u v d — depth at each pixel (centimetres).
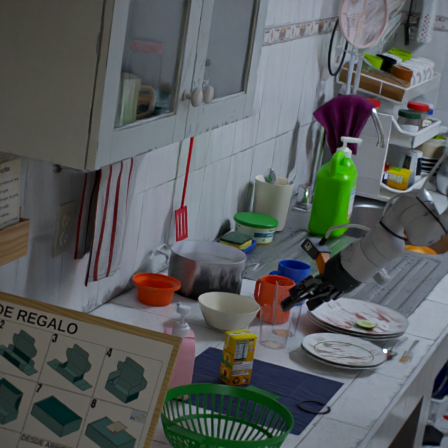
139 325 290.5
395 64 457.2
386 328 306.0
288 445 239.5
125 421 202.5
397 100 444.8
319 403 261.1
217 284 312.3
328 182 382.4
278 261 355.7
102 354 206.4
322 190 383.5
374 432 251.5
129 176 278.8
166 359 203.8
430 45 499.9
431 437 456.7
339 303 316.7
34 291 266.4
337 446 242.3
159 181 318.0
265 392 236.4
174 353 203.9
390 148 476.9
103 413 203.6
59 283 276.9
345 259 244.0
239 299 301.3
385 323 309.5
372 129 435.5
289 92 404.4
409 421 308.6
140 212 310.9
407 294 343.0
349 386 272.8
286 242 375.9
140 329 206.2
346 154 389.4
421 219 234.3
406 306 331.6
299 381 271.2
